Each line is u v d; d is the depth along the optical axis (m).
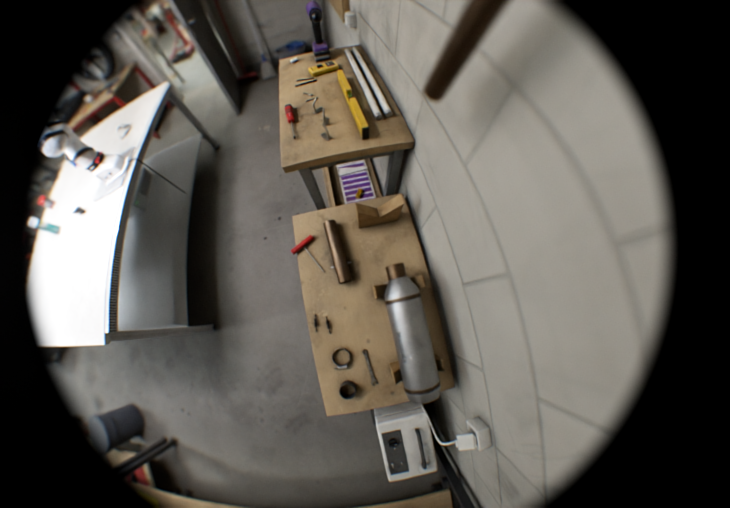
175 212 1.326
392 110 0.654
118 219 0.689
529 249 0.268
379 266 0.752
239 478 0.954
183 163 1.473
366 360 0.656
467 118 0.334
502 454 0.344
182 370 1.204
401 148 0.632
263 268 1.398
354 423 1.073
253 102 1.966
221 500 0.886
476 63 0.253
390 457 0.619
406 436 0.644
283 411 1.113
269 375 1.187
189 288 1.388
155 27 3.770
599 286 0.157
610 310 0.143
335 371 0.655
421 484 0.904
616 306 0.136
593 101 0.118
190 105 2.125
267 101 1.945
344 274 0.700
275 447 1.035
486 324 0.423
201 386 1.169
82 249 0.662
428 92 0.272
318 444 1.037
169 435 1.044
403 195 0.829
